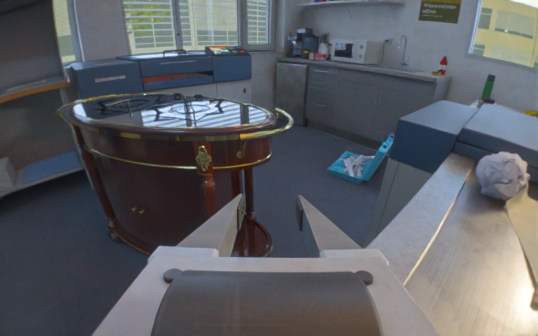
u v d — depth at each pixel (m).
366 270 0.079
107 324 0.051
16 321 0.807
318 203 1.829
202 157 0.819
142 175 0.929
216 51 1.832
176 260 0.082
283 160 2.459
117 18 1.940
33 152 1.840
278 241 1.472
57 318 0.912
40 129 1.827
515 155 0.327
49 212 1.581
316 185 2.055
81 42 1.818
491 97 2.112
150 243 1.151
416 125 0.546
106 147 0.903
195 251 0.100
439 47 2.321
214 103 1.102
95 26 1.844
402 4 2.411
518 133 0.464
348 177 2.112
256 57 3.156
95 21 1.827
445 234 0.287
